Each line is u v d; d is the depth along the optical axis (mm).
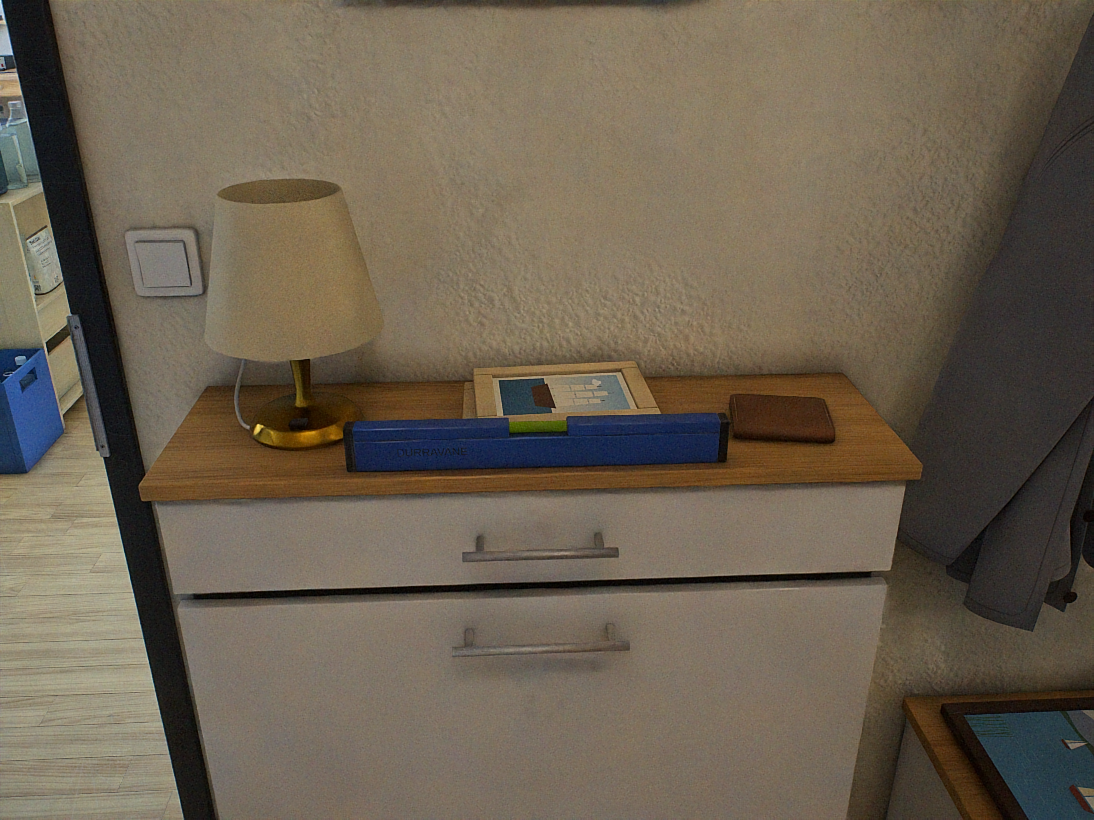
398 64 1049
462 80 1060
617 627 1085
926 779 1413
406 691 1106
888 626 1420
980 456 1153
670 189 1125
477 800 1185
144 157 1075
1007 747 1350
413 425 975
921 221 1160
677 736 1160
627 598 1069
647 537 1036
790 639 1107
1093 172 1004
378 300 1161
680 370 1224
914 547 1238
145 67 1035
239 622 1052
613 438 988
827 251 1169
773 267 1173
